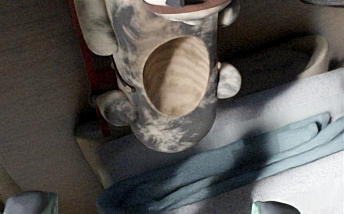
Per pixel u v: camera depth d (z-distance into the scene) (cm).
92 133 54.0
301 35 56.0
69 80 50.4
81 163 62.9
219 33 51.6
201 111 31.7
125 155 50.8
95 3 27.7
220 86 31.7
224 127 51.7
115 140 51.8
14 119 52.6
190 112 31.4
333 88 52.4
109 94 31.2
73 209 71.5
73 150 60.2
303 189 47.3
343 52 61.0
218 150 50.9
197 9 19.8
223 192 49.1
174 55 31.1
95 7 27.6
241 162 51.6
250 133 52.5
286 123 52.6
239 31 52.3
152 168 51.5
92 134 53.8
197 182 50.4
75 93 52.2
